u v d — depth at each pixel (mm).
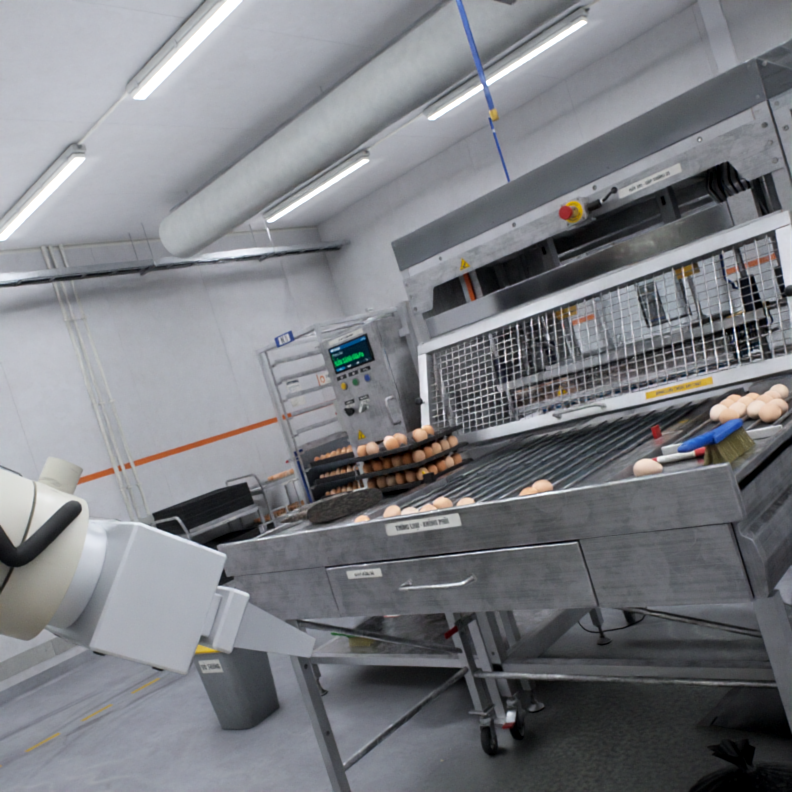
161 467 7446
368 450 2739
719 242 2233
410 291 3086
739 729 2559
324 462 5715
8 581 358
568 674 2668
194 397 7853
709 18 6149
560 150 7255
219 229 6478
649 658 3324
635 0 5791
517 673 2813
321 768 3283
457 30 4491
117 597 374
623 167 2426
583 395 2766
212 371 8065
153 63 4368
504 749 2951
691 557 1445
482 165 7831
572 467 2068
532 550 1678
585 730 2900
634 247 2457
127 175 6011
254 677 4044
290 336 5502
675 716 2795
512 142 7556
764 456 1490
